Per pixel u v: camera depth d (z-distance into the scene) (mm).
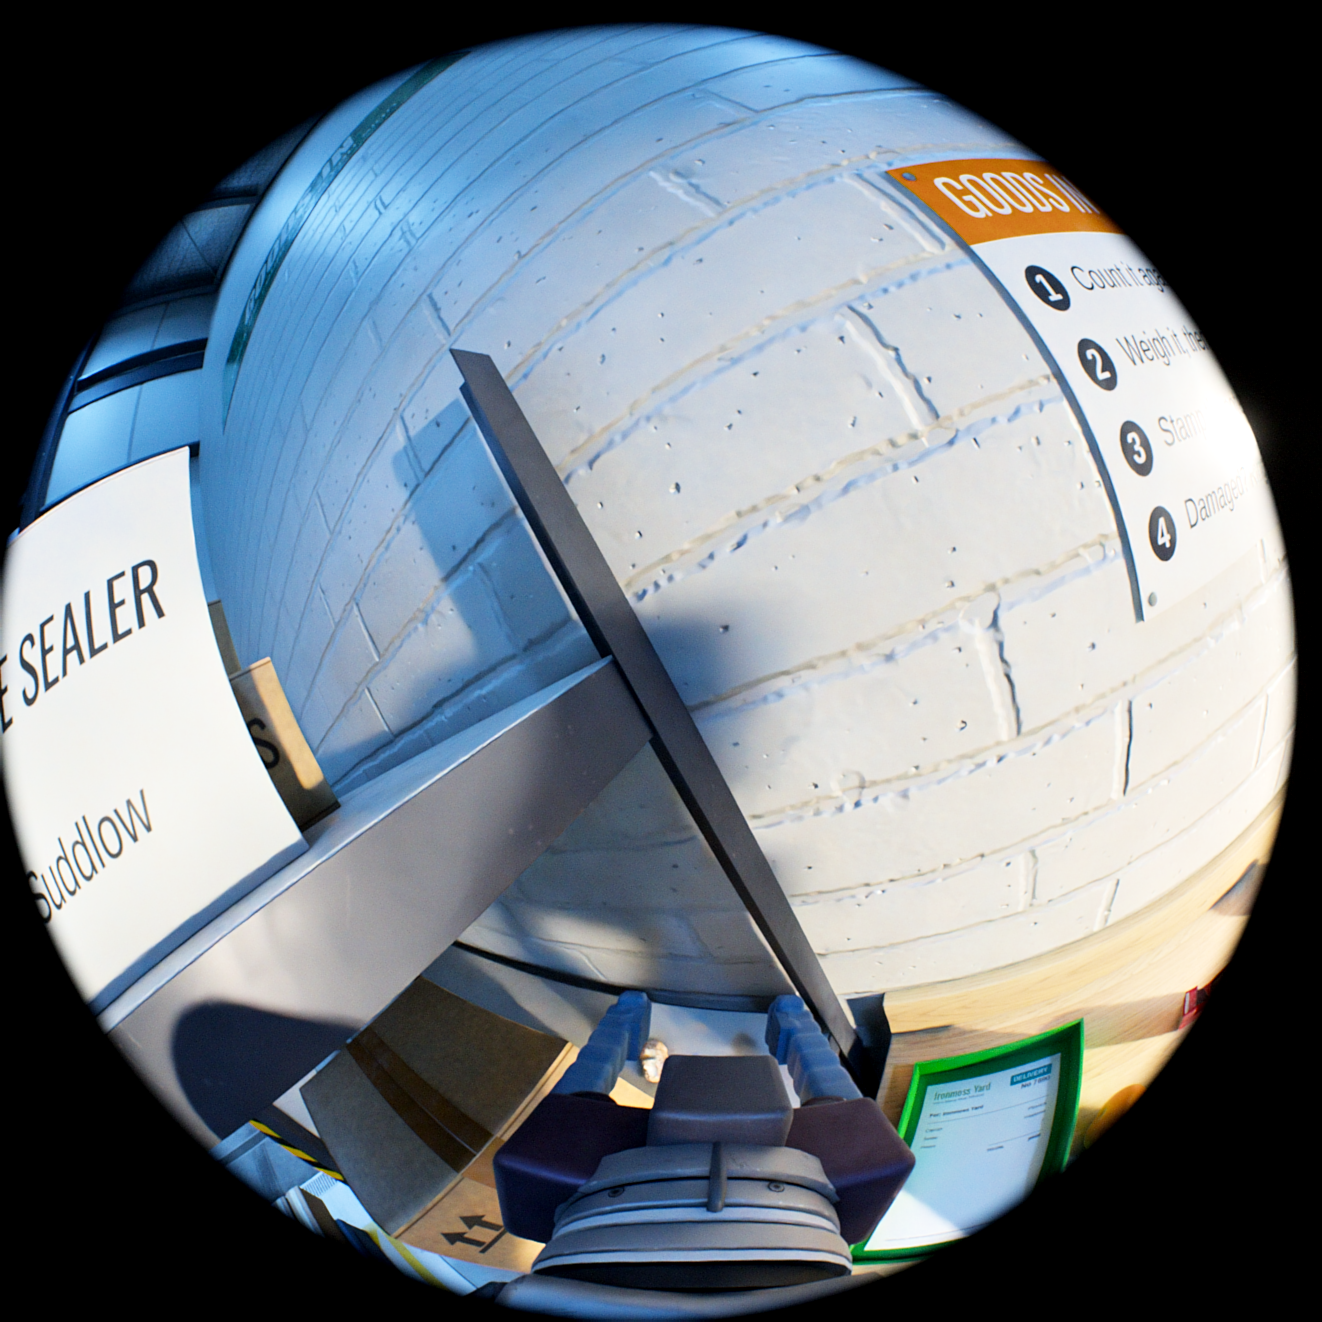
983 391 128
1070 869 173
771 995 363
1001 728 184
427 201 186
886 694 214
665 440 218
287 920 71
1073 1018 134
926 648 195
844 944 292
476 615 336
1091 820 159
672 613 257
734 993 388
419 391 280
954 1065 190
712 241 151
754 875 250
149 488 80
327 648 527
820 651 224
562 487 232
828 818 258
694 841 318
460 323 238
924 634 193
